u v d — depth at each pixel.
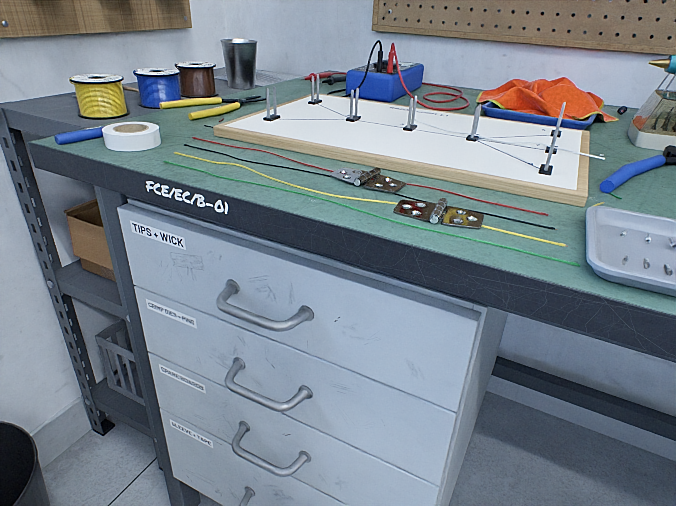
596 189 0.471
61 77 0.835
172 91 0.764
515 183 0.444
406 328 0.434
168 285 0.579
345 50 1.048
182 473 0.789
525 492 1.007
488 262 0.333
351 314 0.459
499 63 0.917
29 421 0.961
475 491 1.003
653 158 0.524
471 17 0.892
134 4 0.905
